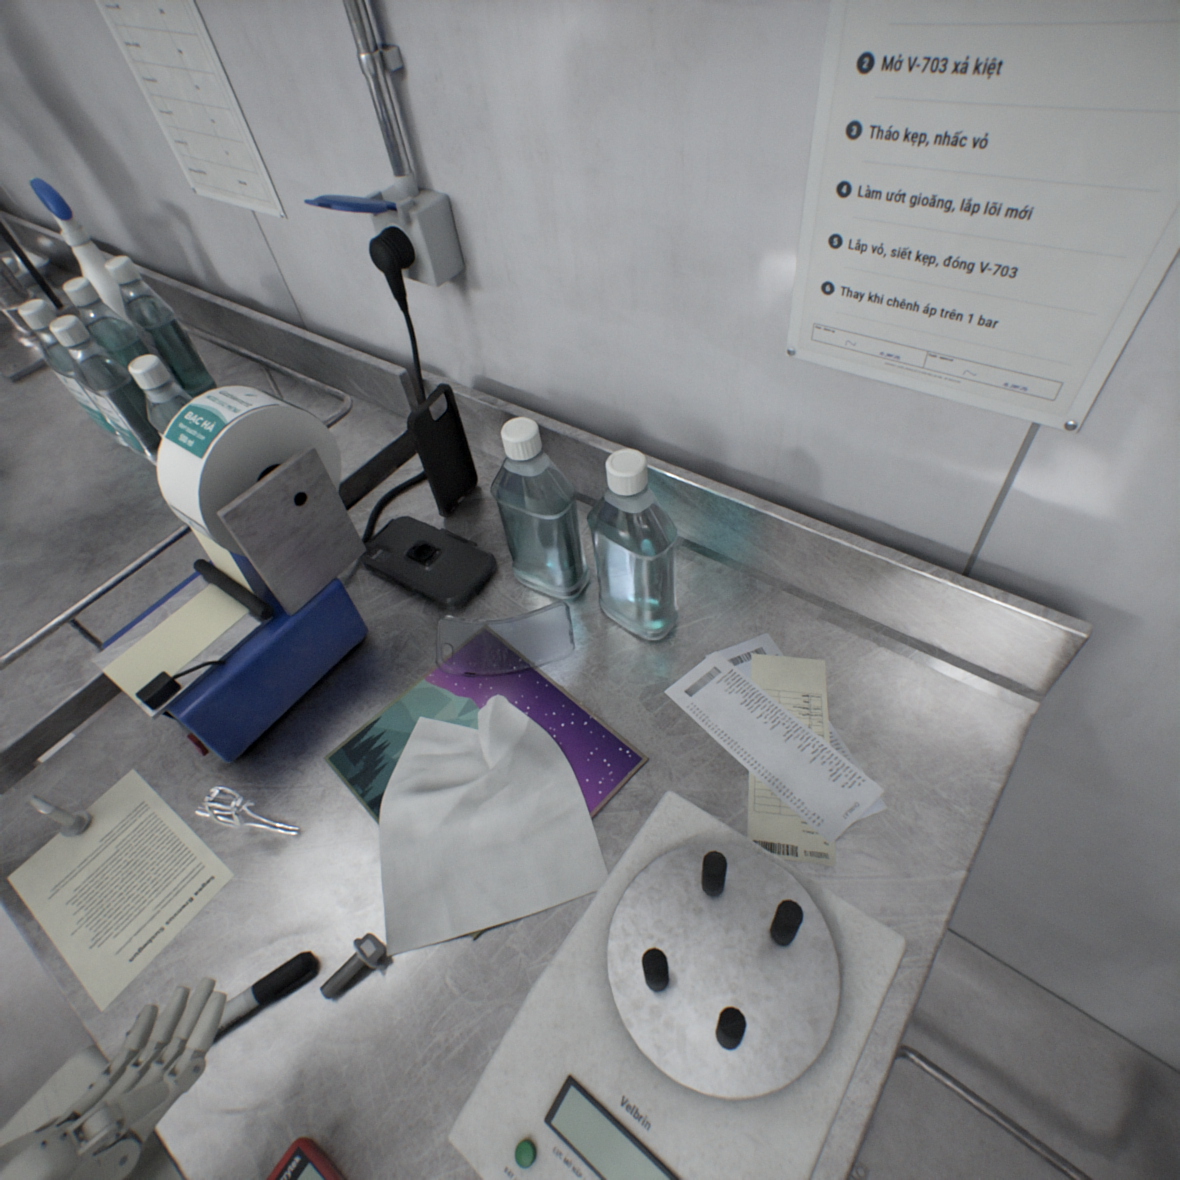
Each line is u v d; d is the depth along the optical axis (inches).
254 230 42.01
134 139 43.60
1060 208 17.54
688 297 26.16
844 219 20.77
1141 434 19.90
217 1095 20.50
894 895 21.47
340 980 21.51
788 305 23.87
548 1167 17.26
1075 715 28.09
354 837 24.88
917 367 22.39
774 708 25.87
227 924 23.53
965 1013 47.22
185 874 24.81
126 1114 14.01
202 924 23.64
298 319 46.06
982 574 26.30
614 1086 17.50
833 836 22.67
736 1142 16.42
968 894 42.39
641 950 18.63
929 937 20.65
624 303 28.24
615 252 26.84
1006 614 23.10
